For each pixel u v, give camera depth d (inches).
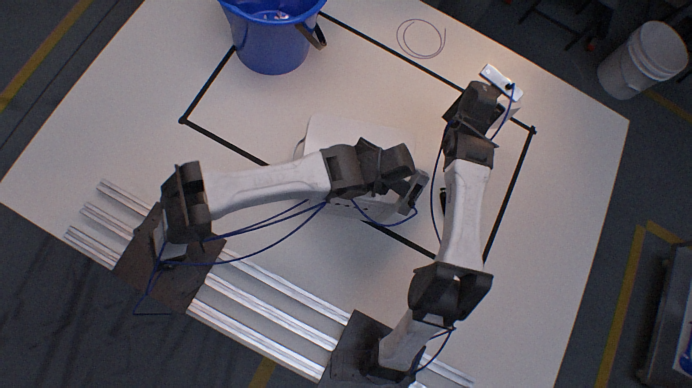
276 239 41.91
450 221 26.71
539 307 44.06
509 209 46.61
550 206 47.51
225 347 66.05
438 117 48.39
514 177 47.78
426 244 44.08
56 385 60.54
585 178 49.27
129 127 42.70
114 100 43.22
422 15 52.06
